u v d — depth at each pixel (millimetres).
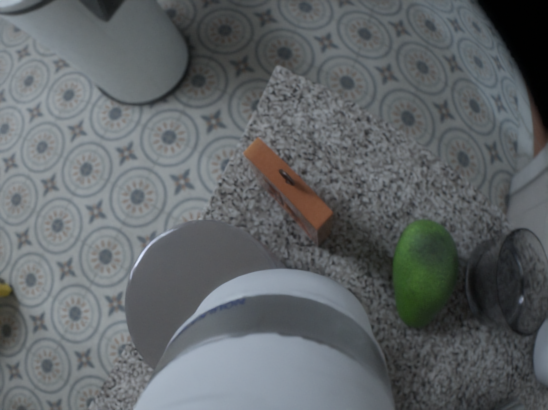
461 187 262
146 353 271
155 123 1359
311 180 349
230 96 1217
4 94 1697
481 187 781
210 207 404
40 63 1598
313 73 1062
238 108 1207
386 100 940
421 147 283
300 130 351
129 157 1414
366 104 981
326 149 339
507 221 230
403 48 866
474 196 254
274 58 1124
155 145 1363
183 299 258
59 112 1556
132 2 915
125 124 1416
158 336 267
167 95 1321
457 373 272
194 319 120
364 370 81
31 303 1639
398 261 266
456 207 268
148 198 1385
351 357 84
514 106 600
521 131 608
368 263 324
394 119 935
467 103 759
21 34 1649
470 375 263
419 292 250
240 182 387
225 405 74
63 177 1553
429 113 860
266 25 1121
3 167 1701
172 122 1327
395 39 876
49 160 1583
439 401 282
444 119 830
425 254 237
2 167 1704
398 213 305
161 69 1189
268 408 69
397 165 300
